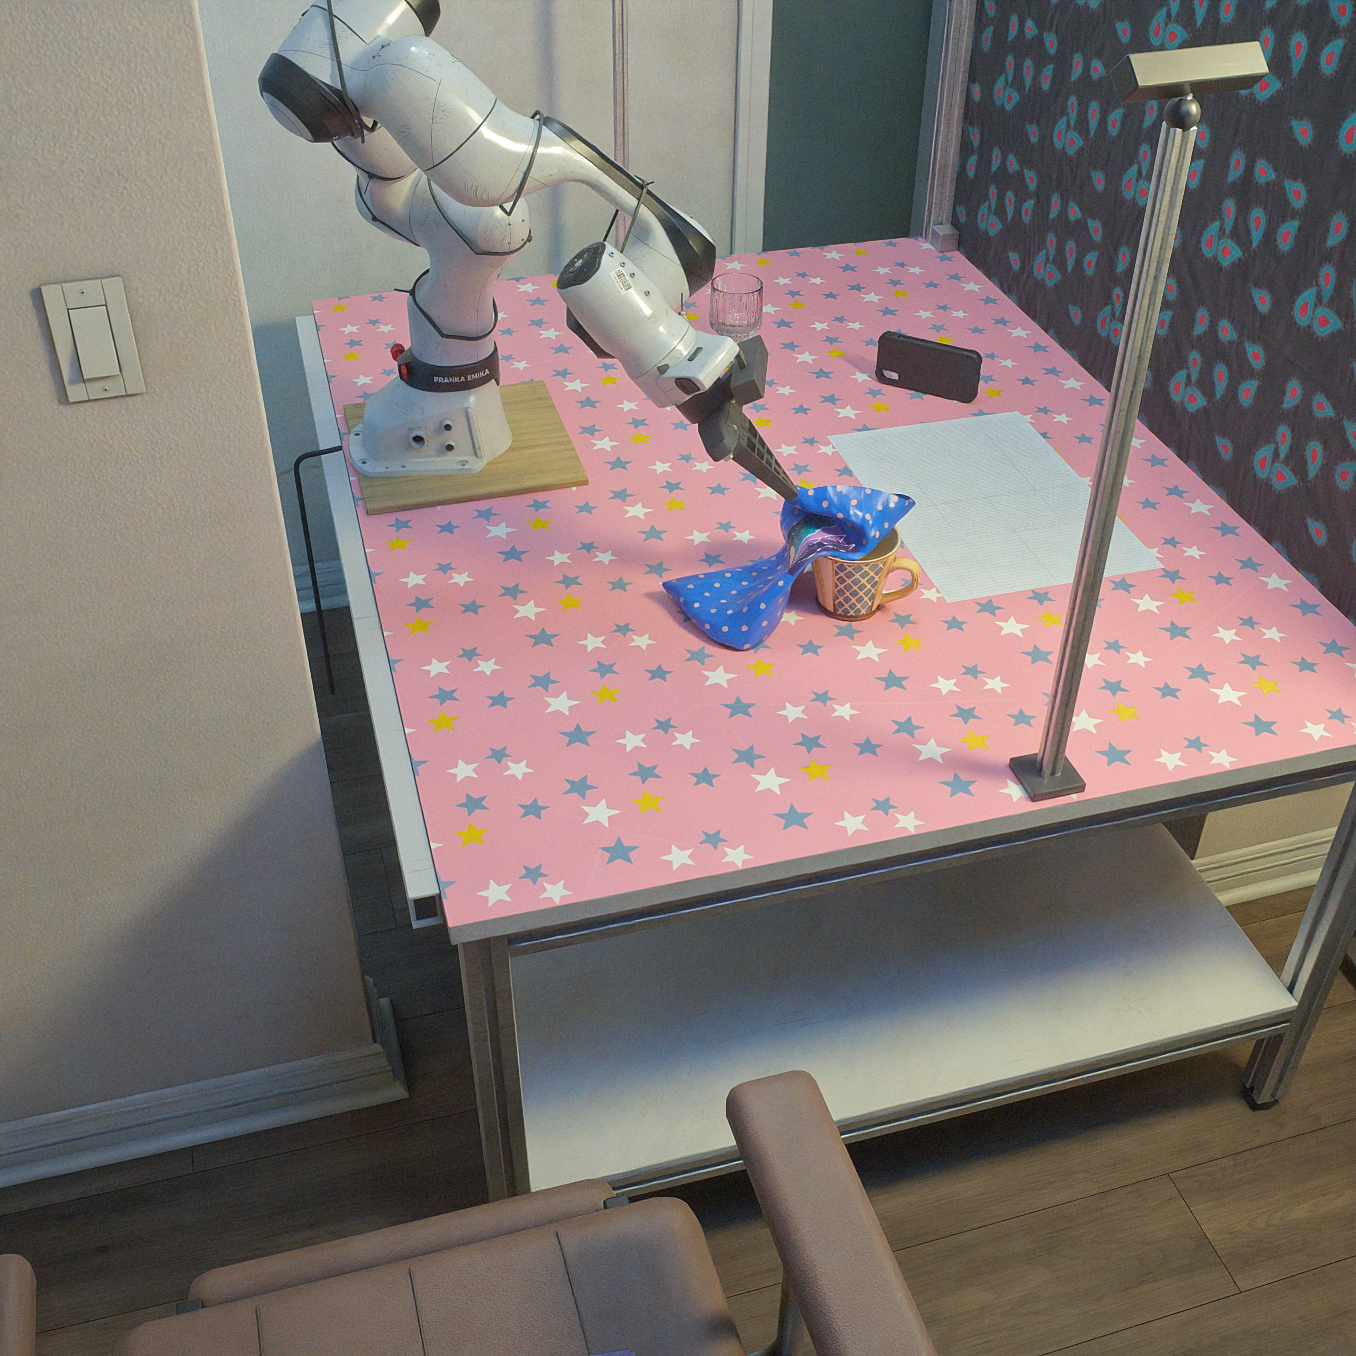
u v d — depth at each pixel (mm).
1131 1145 2061
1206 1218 1973
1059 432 2178
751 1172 1191
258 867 1823
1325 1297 1883
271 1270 1412
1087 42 2169
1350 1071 2160
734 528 1967
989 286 2574
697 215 2781
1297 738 1650
